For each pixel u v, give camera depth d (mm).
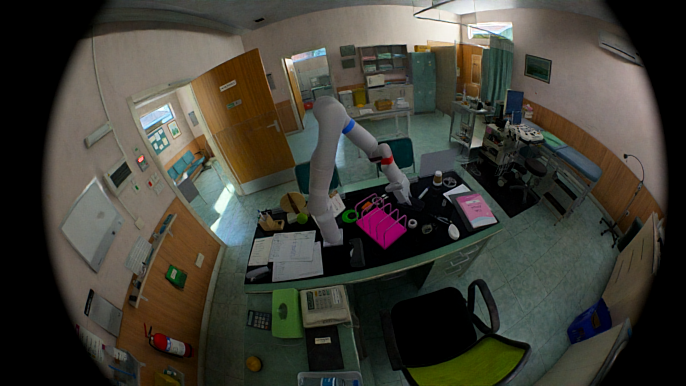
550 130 1984
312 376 442
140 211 762
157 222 947
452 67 3077
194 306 1045
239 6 1220
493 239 1473
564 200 1459
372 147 669
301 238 1011
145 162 852
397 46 3582
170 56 954
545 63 1465
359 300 1326
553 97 1644
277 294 692
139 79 611
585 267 687
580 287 594
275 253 945
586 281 577
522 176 1908
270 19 2169
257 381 393
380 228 974
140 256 640
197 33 1304
